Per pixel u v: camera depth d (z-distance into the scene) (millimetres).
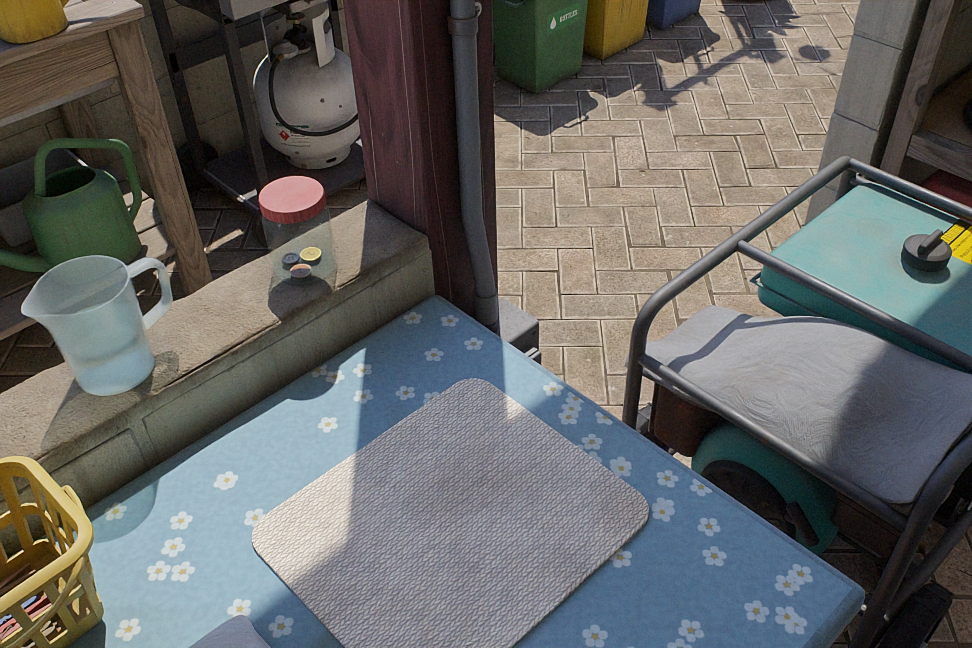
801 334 1568
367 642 820
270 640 828
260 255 2656
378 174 1157
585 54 3525
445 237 1168
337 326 1093
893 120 2066
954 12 1835
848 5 3793
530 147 3049
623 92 3304
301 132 2614
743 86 3317
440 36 998
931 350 1465
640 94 3290
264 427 1014
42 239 2161
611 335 2379
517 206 2810
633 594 854
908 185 1780
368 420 1018
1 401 943
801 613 836
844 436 1437
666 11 3612
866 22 1934
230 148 2976
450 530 905
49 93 1945
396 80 1027
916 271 1634
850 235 1719
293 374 1079
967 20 2087
